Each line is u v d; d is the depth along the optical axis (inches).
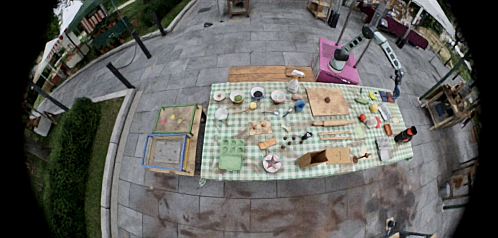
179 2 167.11
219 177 34.92
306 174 34.23
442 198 35.17
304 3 145.17
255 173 35.15
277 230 50.37
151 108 80.04
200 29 117.82
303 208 53.83
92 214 43.14
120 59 116.01
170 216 53.36
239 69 64.71
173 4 154.72
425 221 33.98
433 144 56.05
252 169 35.62
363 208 49.76
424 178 47.78
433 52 132.22
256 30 109.67
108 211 49.21
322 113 40.67
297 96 42.48
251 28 111.65
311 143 37.65
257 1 146.62
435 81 87.39
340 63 49.91
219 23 120.26
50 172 24.57
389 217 44.21
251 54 94.76
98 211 46.22
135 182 60.03
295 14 125.79
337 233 46.55
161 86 87.50
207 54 97.95
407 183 49.90
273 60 91.20
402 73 26.07
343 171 33.59
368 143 36.22
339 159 34.83
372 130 37.90
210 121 41.92
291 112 41.96
